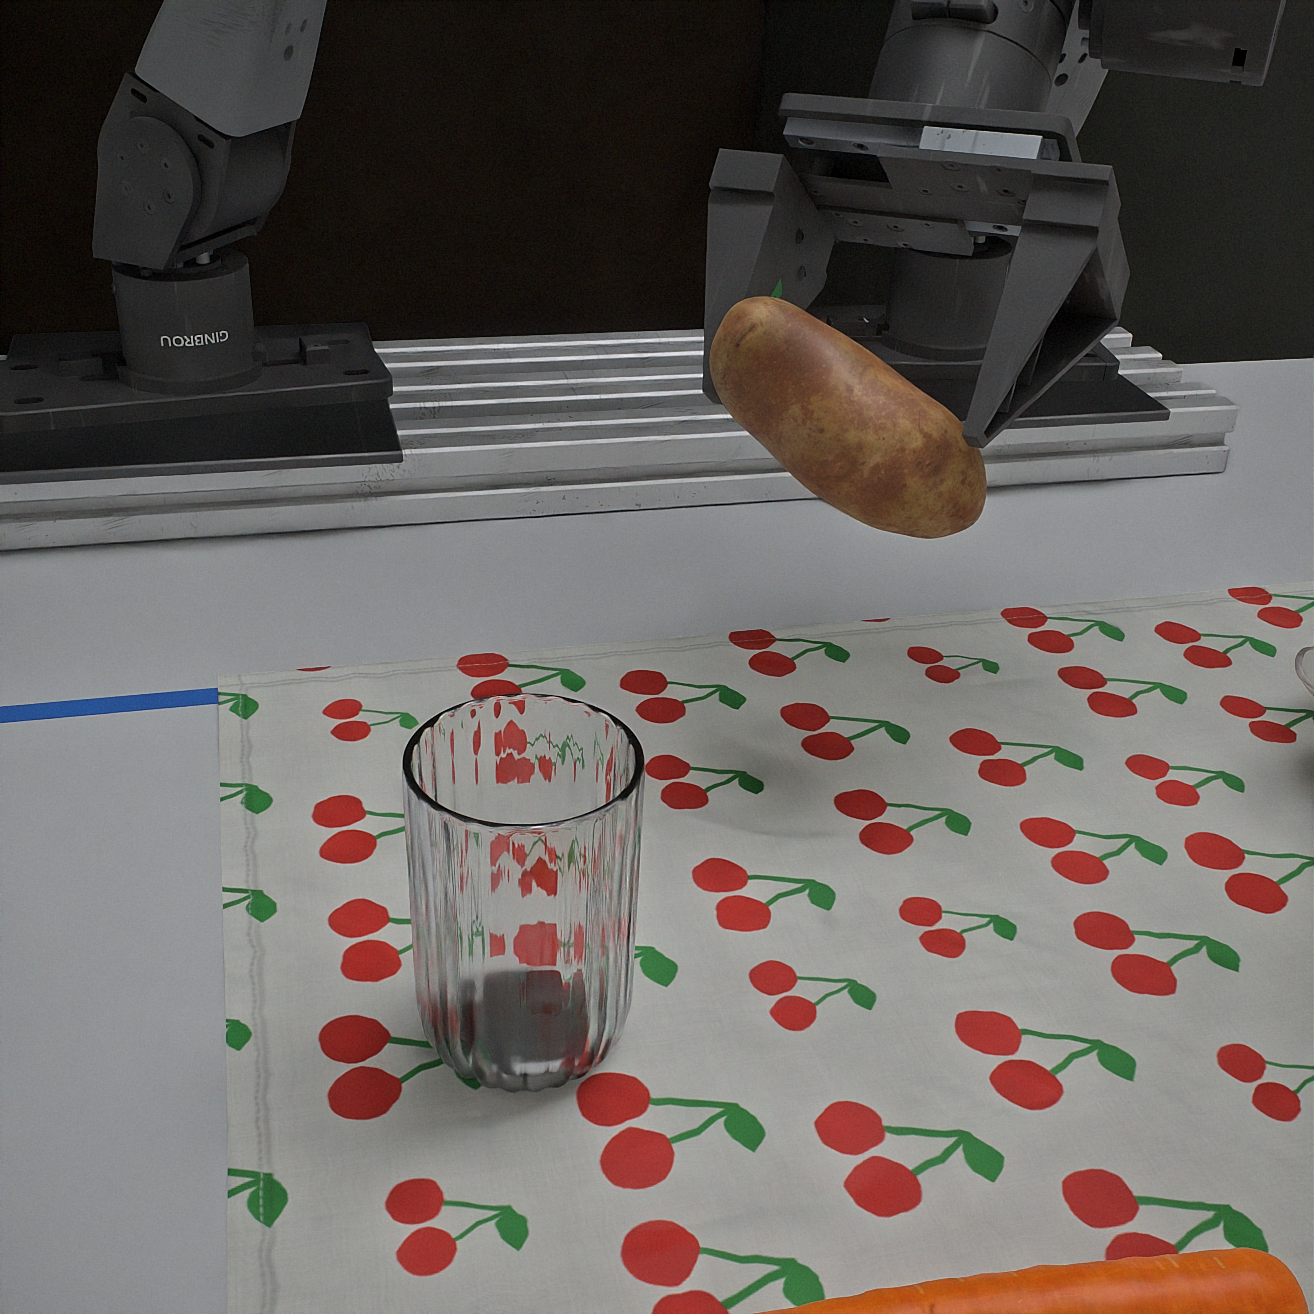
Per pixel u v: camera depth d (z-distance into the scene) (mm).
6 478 702
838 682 667
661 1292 402
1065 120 508
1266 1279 378
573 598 722
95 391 762
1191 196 1702
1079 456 857
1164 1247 422
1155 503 846
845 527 802
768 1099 461
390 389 800
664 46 3001
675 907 534
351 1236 412
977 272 838
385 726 622
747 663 677
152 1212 417
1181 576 772
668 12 2972
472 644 682
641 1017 488
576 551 764
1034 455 853
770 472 816
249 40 663
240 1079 458
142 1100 450
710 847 564
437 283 3126
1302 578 776
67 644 666
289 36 682
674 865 554
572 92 3003
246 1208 418
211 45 668
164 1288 397
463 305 3161
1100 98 1865
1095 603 741
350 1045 471
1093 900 548
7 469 704
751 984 503
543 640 688
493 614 706
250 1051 467
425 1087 458
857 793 597
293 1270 402
